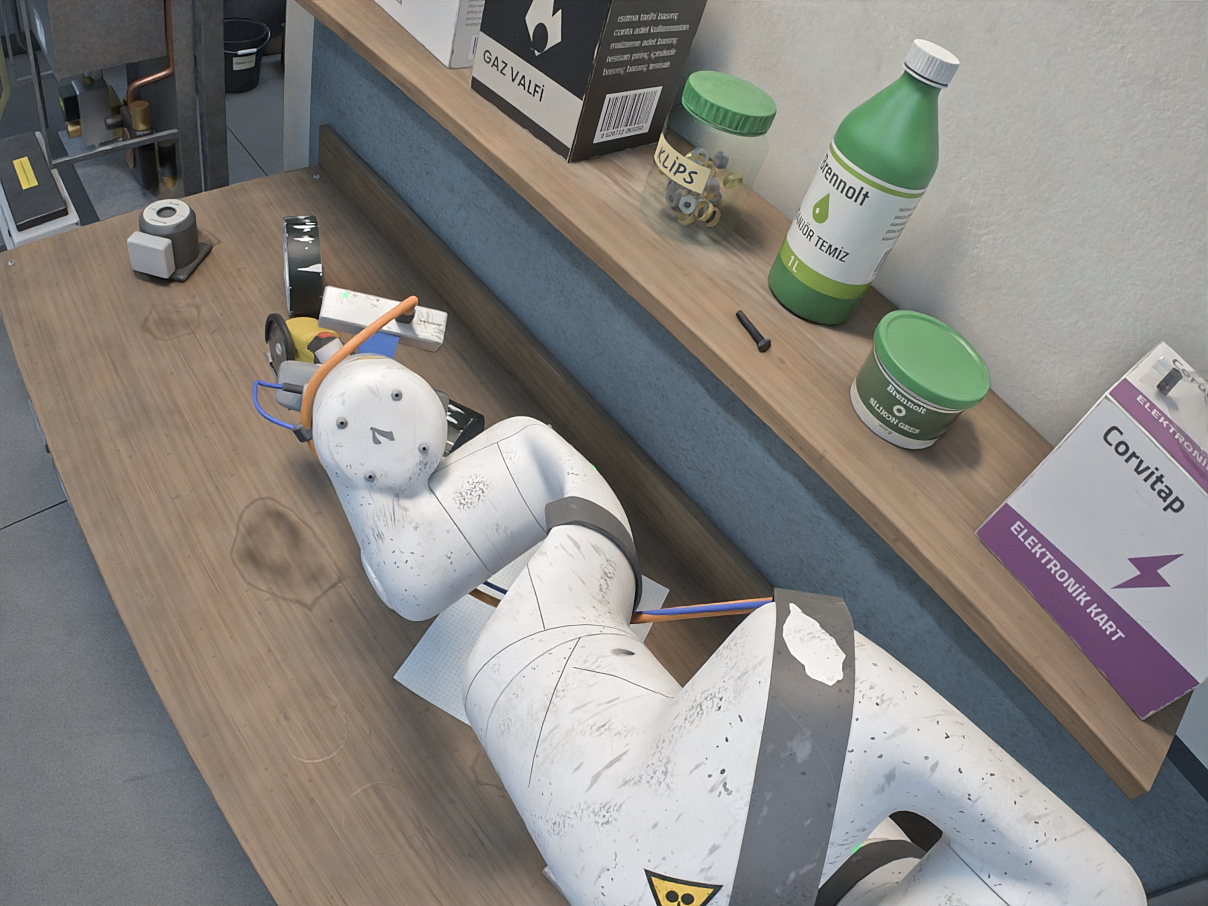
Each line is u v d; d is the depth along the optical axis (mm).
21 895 1215
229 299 1112
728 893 229
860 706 232
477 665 334
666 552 1015
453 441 868
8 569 1616
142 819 1383
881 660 251
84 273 1076
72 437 900
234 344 1060
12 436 1832
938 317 636
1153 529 401
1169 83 425
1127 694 441
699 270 617
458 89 722
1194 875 598
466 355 1153
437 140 1095
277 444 974
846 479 511
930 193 598
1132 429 395
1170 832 609
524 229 1023
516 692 310
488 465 453
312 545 898
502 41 667
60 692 1487
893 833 411
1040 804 226
